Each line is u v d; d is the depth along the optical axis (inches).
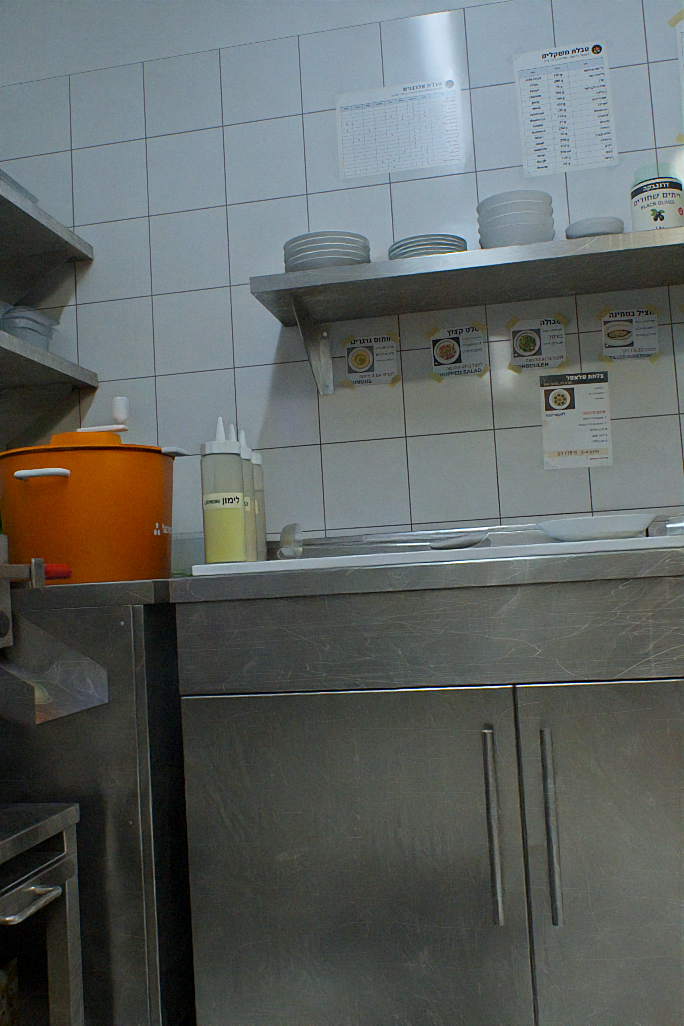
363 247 81.14
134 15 94.25
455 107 87.30
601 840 55.50
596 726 55.95
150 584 62.26
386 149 88.32
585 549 56.34
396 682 58.38
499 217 77.12
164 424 90.91
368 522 86.52
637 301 83.13
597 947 55.17
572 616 56.61
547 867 55.99
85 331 93.10
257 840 59.44
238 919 59.36
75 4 95.60
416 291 80.49
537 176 85.50
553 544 56.73
